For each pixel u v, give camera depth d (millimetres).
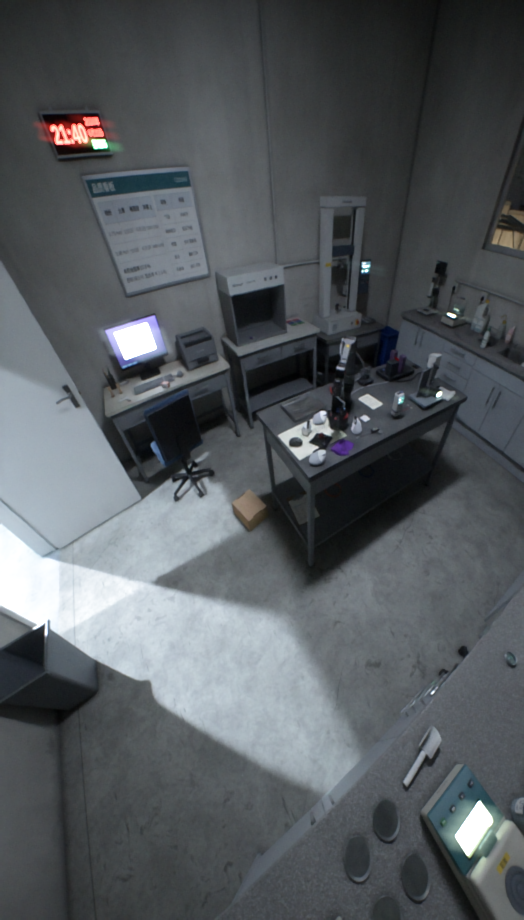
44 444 1820
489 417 2738
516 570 2134
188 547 2304
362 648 1836
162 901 1170
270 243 2515
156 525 2448
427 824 671
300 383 3425
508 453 2700
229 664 1790
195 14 1451
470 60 1997
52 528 2177
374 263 3275
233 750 1526
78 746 1513
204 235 2187
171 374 2441
